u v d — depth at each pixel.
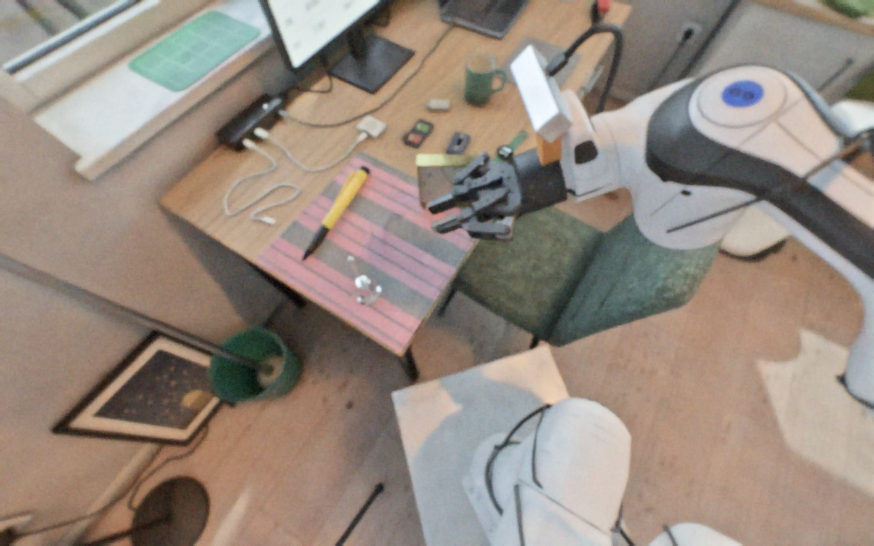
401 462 1.212
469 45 1.024
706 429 1.269
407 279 0.699
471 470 0.675
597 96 2.021
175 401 1.115
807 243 0.222
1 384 0.715
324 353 1.370
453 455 0.703
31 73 0.668
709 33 1.565
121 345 0.909
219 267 1.067
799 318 1.455
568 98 0.328
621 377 1.344
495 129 0.880
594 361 1.369
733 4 1.451
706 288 1.509
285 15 0.689
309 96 0.924
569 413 0.398
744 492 1.186
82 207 0.684
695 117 0.237
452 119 0.894
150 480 1.181
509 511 0.375
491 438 0.703
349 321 0.661
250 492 1.169
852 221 0.199
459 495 0.674
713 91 0.233
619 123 0.348
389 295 0.684
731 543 0.299
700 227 0.305
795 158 0.214
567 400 0.420
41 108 0.698
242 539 1.115
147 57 0.765
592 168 0.352
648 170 0.292
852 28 1.087
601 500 0.346
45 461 0.885
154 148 0.744
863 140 0.198
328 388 1.314
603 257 0.936
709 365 1.368
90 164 0.641
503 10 1.075
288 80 0.949
